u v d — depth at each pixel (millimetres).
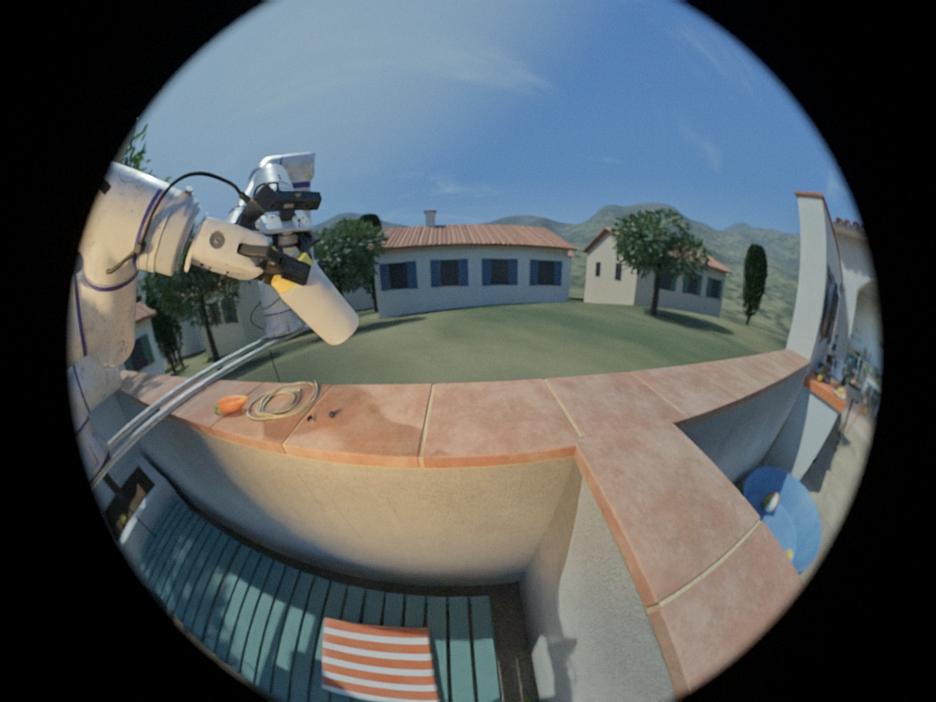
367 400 477
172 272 102
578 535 325
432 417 429
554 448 343
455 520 443
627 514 209
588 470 297
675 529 165
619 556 200
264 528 531
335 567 644
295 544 562
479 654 295
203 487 463
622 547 181
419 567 583
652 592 106
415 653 273
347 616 362
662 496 218
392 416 428
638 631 96
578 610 241
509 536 494
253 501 445
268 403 431
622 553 177
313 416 408
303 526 479
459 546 506
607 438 348
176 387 417
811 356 468
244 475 391
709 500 179
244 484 409
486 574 639
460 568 592
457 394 506
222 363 623
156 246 66
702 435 427
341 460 331
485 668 243
